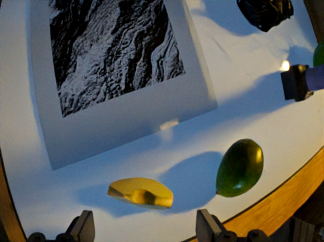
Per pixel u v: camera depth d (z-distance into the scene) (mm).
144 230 208
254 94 246
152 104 214
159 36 217
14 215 169
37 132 184
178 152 219
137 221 207
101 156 201
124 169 206
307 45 290
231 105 236
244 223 239
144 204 188
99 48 202
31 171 180
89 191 196
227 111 235
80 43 197
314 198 1354
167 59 218
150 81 214
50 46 188
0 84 171
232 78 238
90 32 199
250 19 236
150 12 216
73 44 195
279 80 260
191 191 222
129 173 207
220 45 236
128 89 208
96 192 198
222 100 233
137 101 210
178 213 218
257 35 252
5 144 172
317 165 289
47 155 186
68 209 189
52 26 188
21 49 179
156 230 211
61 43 192
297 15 288
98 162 200
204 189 225
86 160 197
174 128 219
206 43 231
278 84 259
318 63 258
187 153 222
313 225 1038
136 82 211
